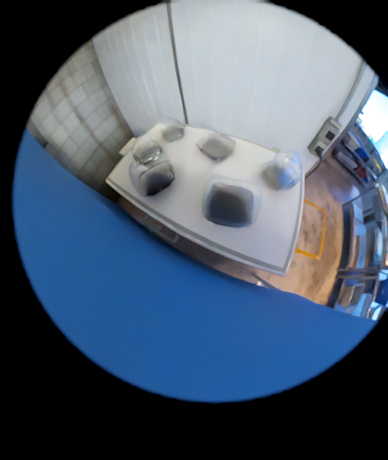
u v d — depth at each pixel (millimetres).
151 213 434
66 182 151
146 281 132
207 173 504
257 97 431
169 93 562
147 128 1016
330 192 1436
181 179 494
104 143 865
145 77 427
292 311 171
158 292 123
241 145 579
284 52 139
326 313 117
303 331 70
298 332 71
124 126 1018
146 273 156
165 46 202
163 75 419
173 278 200
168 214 432
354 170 1565
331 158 1814
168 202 452
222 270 1083
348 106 158
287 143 593
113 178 516
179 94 560
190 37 158
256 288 375
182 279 218
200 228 411
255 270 1068
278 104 411
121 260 138
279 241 384
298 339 51
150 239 404
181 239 1217
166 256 324
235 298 219
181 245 1190
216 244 387
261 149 570
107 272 86
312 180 1525
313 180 1526
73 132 398
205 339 62
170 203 450
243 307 176
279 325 106
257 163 528
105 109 627
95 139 718
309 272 982
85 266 60
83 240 91
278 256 361
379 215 418
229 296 222
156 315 73
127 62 253
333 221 1227
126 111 814
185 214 432
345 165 1651
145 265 183
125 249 186
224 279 370
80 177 698
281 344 51
